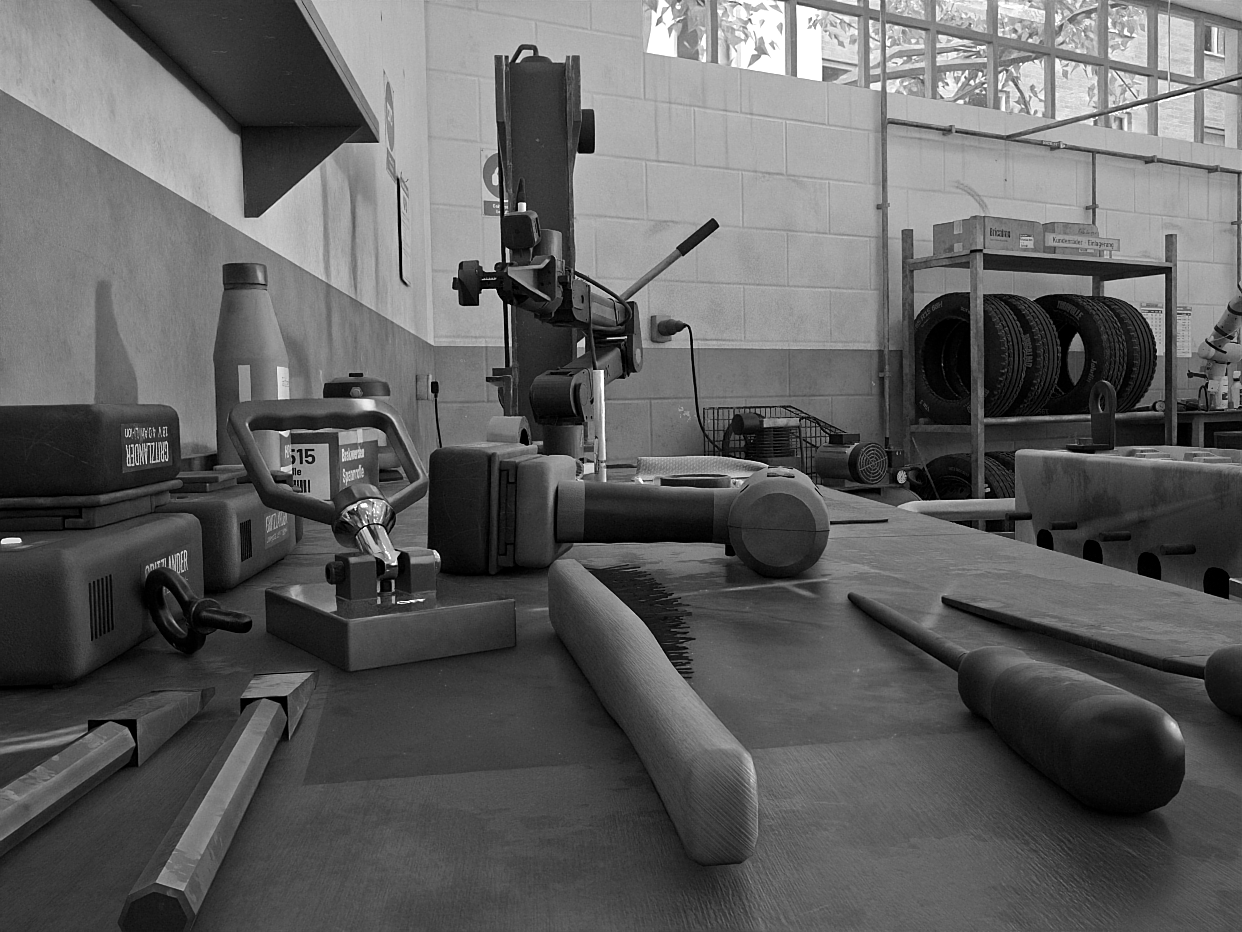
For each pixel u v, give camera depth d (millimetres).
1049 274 6131
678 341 4927
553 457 729
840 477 4958
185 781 317
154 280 1165
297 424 566
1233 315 5956
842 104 5358
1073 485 1038
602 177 4712
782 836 267
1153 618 517
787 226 5213
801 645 476
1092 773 271
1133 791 269
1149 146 6535
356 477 1235
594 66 4677
